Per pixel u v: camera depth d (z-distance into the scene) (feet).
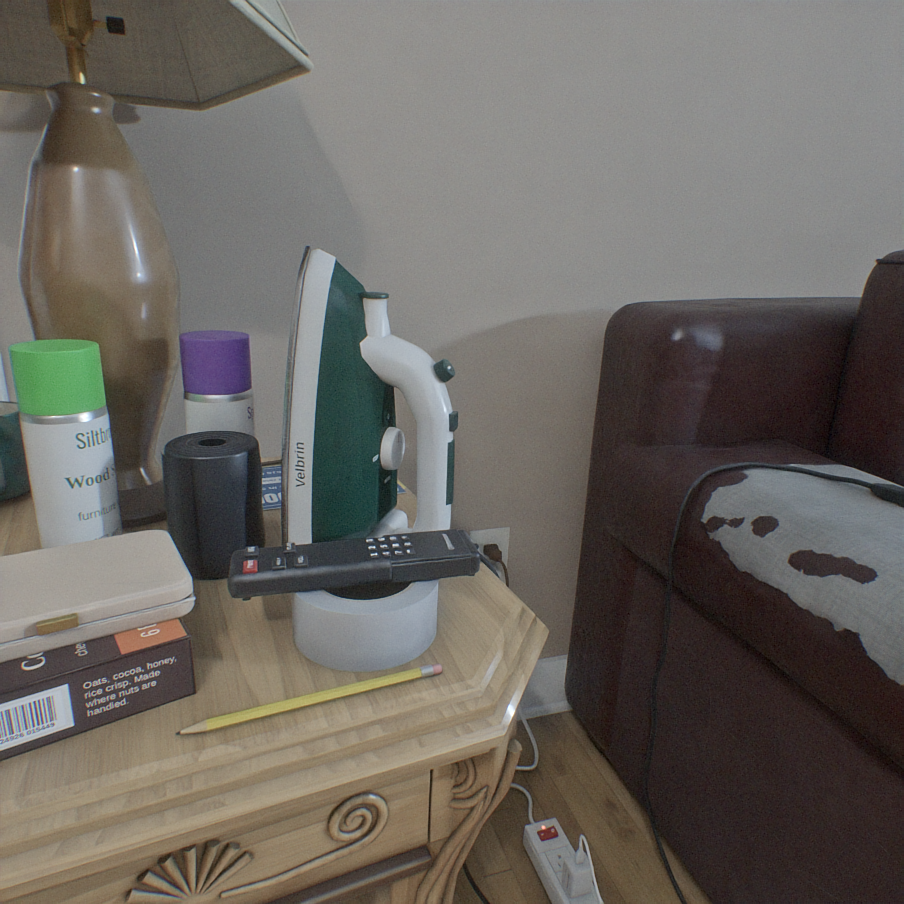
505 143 3.189
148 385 2.255
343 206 3.043
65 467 1.845
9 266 2.709
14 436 2.438
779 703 2.442
